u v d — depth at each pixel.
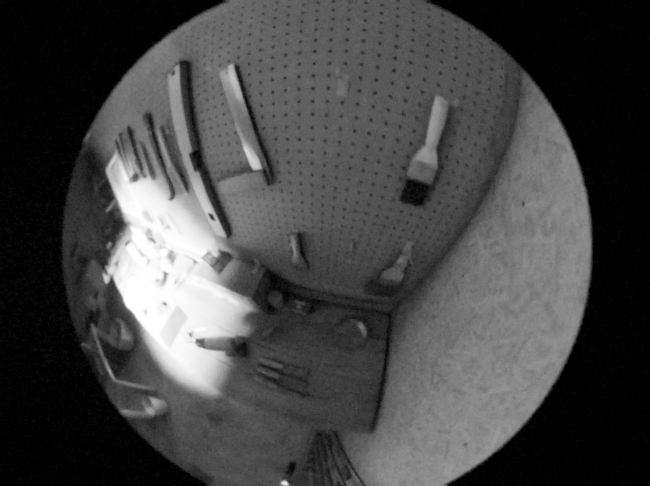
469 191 0.248
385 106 0.190
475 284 0.264
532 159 0.087
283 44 0.115
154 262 0.832
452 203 0.283
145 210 0.611
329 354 0.639
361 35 0.092
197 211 0.495
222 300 0.761
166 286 0.747
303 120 0.237
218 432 0.597
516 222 0.157
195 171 0.328
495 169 0.199
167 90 0.134
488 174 0.216
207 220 0.522
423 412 0.229
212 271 0.630
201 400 0.808
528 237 0.126
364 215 0.373
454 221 0.337
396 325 0.673
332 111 0.216
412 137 0.217
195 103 0.194
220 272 0.628
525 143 0.091
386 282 0.511
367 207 0.355
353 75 0.158
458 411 0.134
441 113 0.152
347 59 0.136
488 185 0.233
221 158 0.317
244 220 0.477
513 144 0.126
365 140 0.246
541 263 0.091
